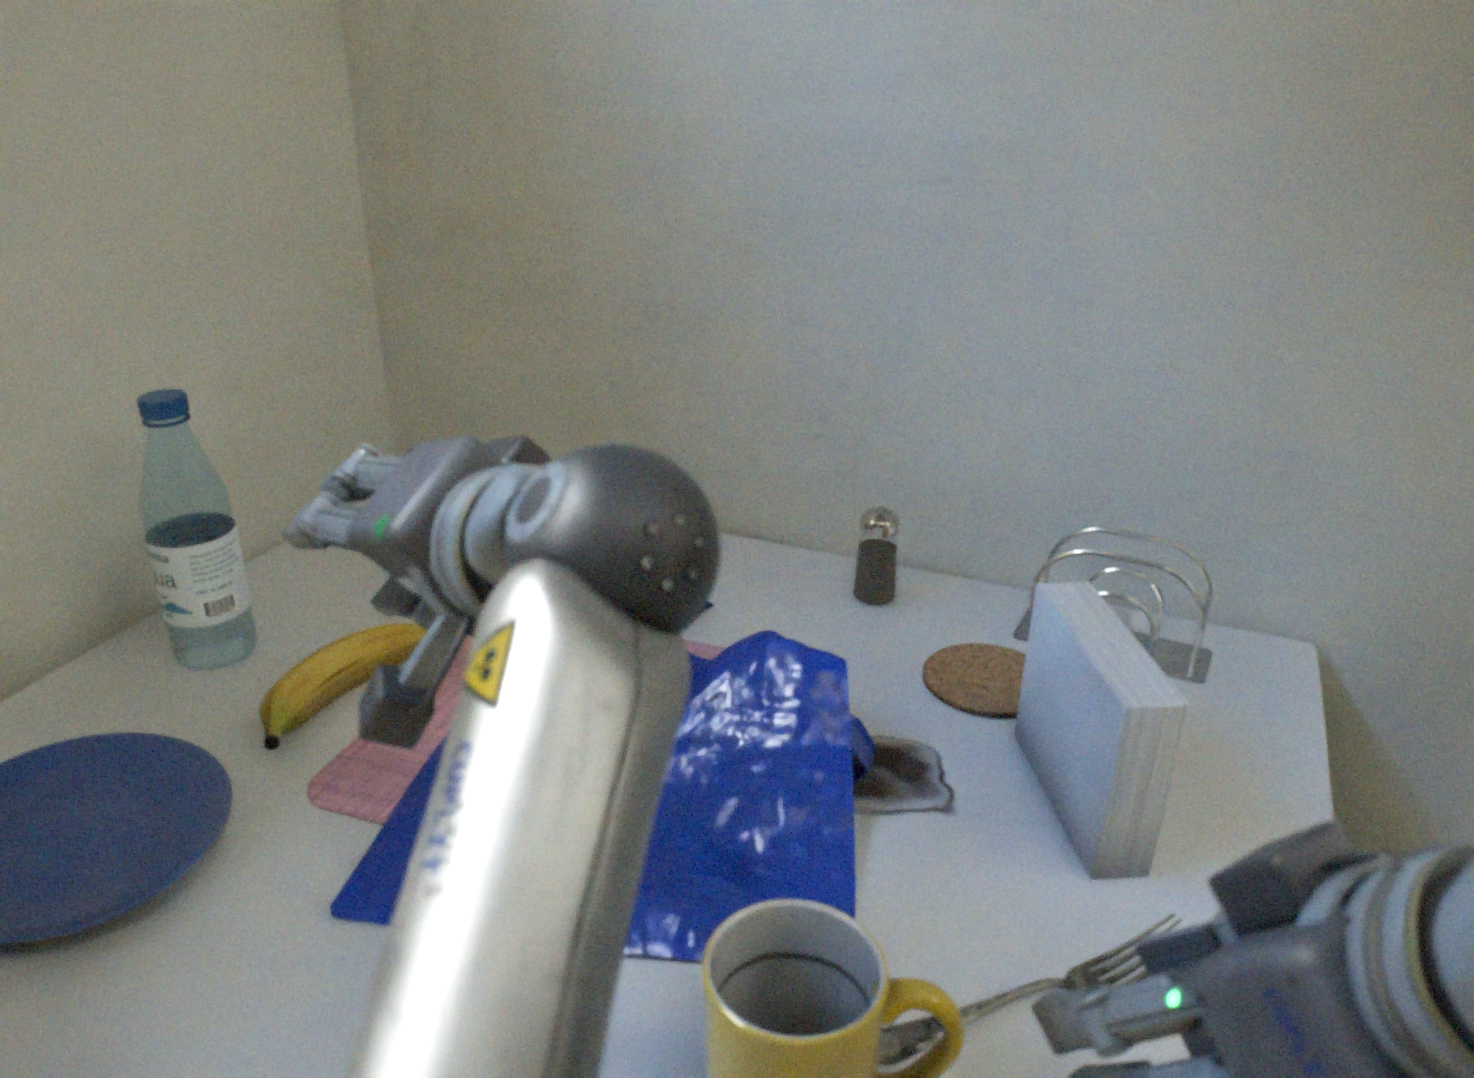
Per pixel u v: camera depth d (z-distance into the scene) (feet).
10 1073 1.680
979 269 2.931
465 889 0.932
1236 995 1.033
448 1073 0.851
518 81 3.245
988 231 2.883
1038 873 2.142
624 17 3.040
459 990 0.886
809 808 2.215
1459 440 2.616
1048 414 3.012
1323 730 2.574
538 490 1.167
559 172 3.310
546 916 0.928
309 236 3.451
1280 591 2.949
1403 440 2.673
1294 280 2.635
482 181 3.428
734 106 3.019
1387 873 0.987
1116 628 2.202
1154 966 1.460
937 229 2.933
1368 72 2.390
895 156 2.901
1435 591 2.779
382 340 3.841
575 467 1.153
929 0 2.714
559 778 0.982
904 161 2.897
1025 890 2.099
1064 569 3.173
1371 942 0.935
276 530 3.548
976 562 3.274
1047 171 2.766
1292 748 2.510
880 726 2.587
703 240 3.212
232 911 2.034
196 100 2.954
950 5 2.699
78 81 2.608
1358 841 3.135
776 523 3.498
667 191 3.196
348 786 2.371
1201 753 2.496
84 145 2.663
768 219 3.108
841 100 2.899
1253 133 2.543
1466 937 0.836
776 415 3.344
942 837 2.236
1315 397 2.721
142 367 2.965
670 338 3.384
